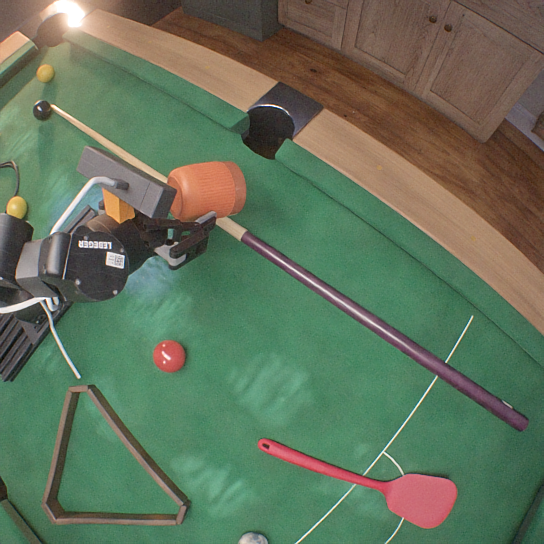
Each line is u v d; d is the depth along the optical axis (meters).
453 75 1.285
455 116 1.473
